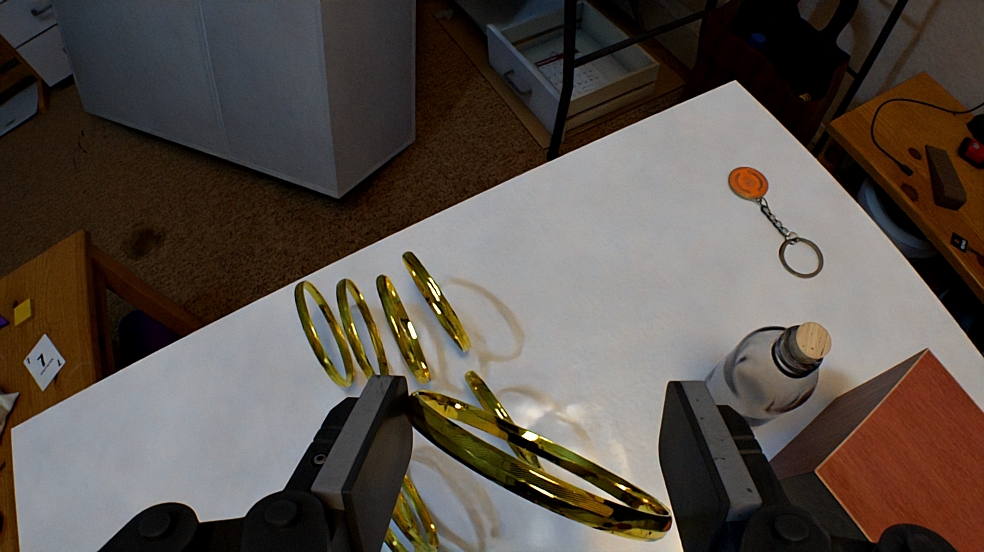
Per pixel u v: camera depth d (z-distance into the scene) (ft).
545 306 1.019
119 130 5.355
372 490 0.284
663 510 0.350
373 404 0.320
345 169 3.873
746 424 0.306
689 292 1.003
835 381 0.888
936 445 0.559
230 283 4.209
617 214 1.102
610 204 1.115
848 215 1.047
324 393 0.977
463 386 0.960
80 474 0.931
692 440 0.285
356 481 0.258
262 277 4.205
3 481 2.062
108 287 3.036
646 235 1.071
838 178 3.117
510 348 0.986
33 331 2.458
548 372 0.957
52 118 5.708
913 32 2.637
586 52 4.995
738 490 0.238
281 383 0.994
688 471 0.288
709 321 0.971
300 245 4.316
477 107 4.857
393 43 3.850
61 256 2.683
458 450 0.287
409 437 0.372
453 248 1.100
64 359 2.356
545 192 1.145
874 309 0.942
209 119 4.059
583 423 0.907
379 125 4.092
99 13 3.902
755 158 1.139
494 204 1.143
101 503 0.900
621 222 1.092
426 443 0.917
